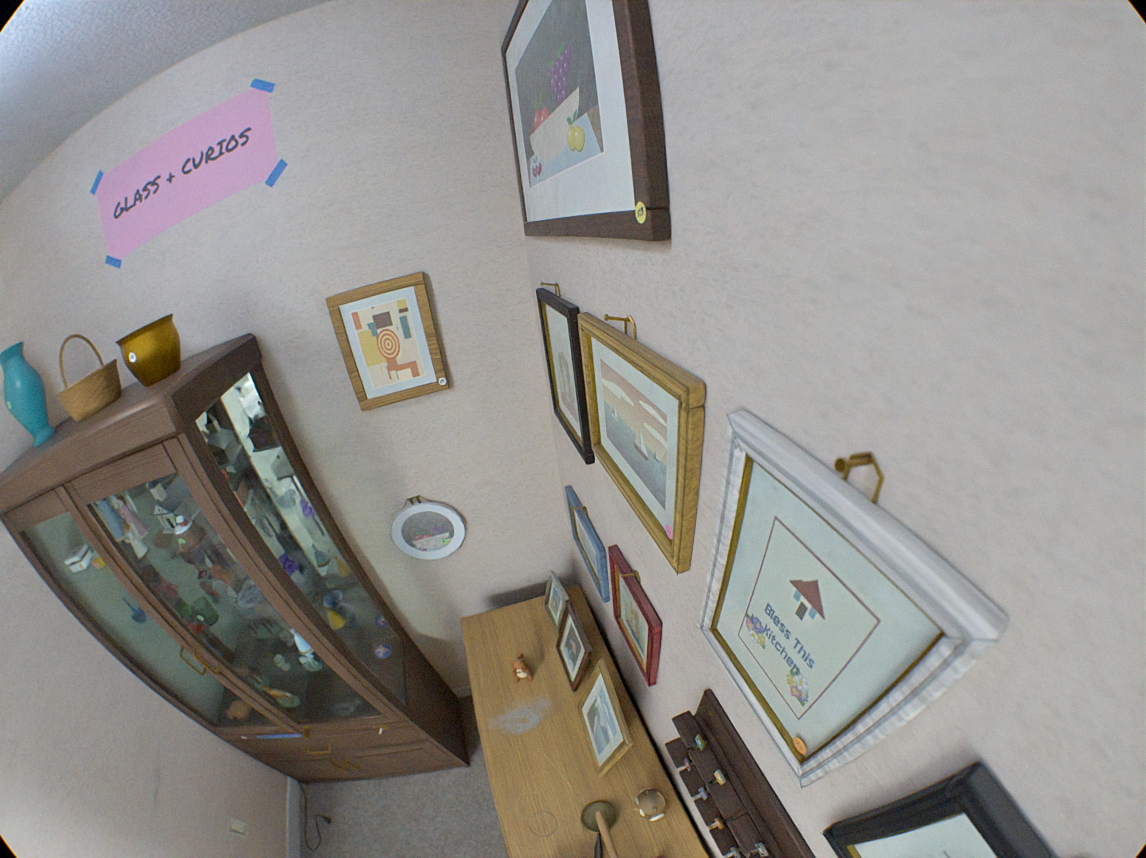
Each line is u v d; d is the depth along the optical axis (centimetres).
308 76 52.3
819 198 16.0
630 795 71.5
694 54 19.0
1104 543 5.5
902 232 12.3
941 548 13.7
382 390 91.8
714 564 34.0
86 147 31.4
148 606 54.9
